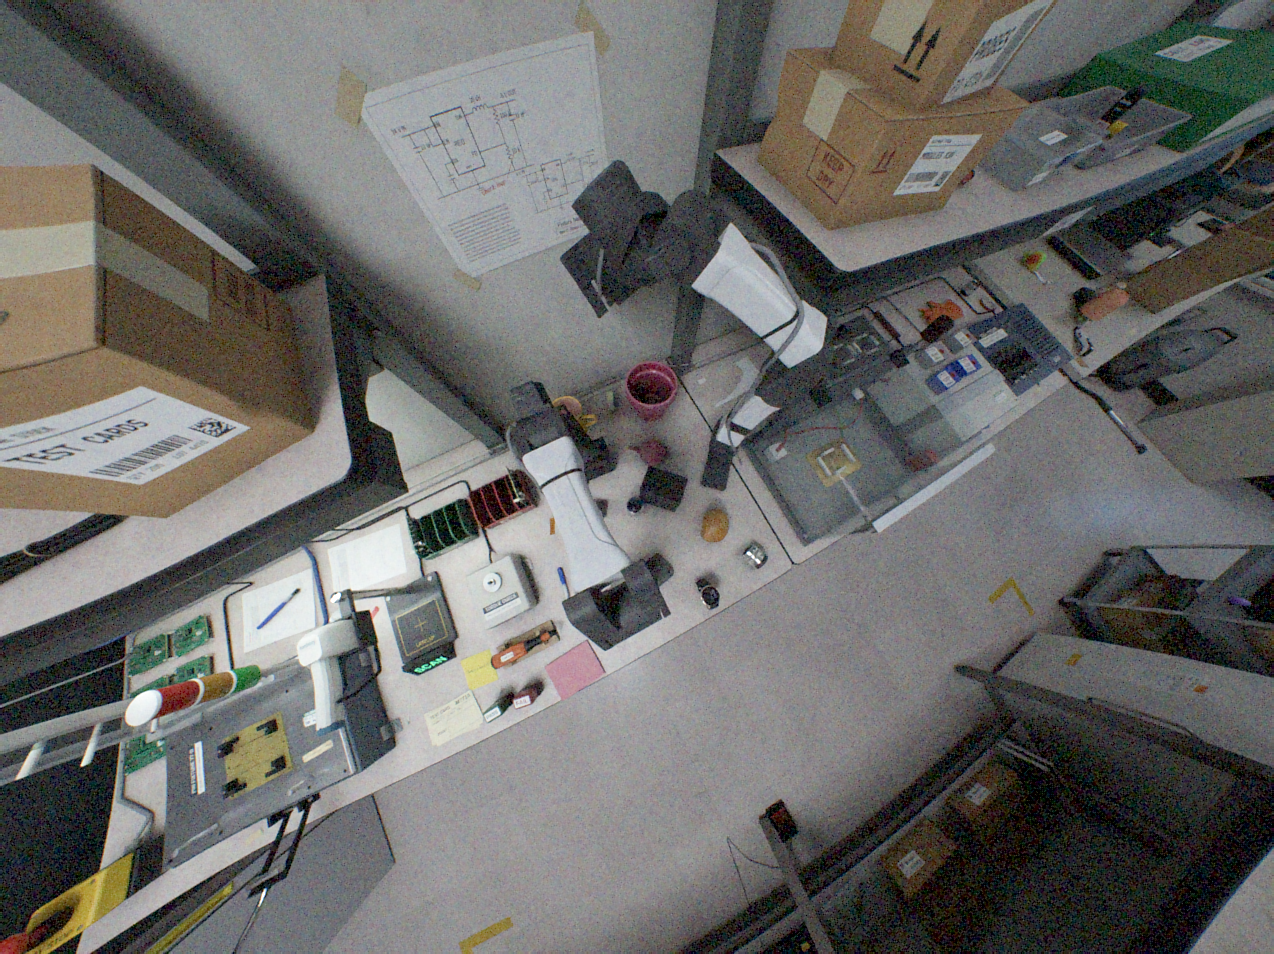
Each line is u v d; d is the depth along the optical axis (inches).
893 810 50.04
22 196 6.02
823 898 40.30
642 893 46.00
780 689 56.25
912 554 64.26
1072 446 74.05
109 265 5.67
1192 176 44.80
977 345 32.40
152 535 8.28
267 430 8.37
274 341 9.37
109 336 5.11
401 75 9.08
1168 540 66.74
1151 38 19.22
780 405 17.50
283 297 11.22
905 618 60.33
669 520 29.51
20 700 20.78
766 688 56.27
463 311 18.92
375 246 13.41
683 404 33.19
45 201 6.01
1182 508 69.63
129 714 12.44
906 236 13.20
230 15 7.14
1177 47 18.61
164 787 21.38
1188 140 17.37
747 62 11.58
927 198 13.04
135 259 6.16
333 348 10.46
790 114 11.74
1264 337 64.54
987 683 50.52
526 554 28.25
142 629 24.61
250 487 8.84
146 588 8.20
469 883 45.50
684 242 10.65
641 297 25.23
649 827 49.17
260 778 18.71
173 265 6.93
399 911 43.69
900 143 9.81
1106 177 16.55
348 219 11.94
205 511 8.56
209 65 7.49
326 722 14.77
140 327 5.64
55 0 6.65
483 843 47.49
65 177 6.30
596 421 29.54
